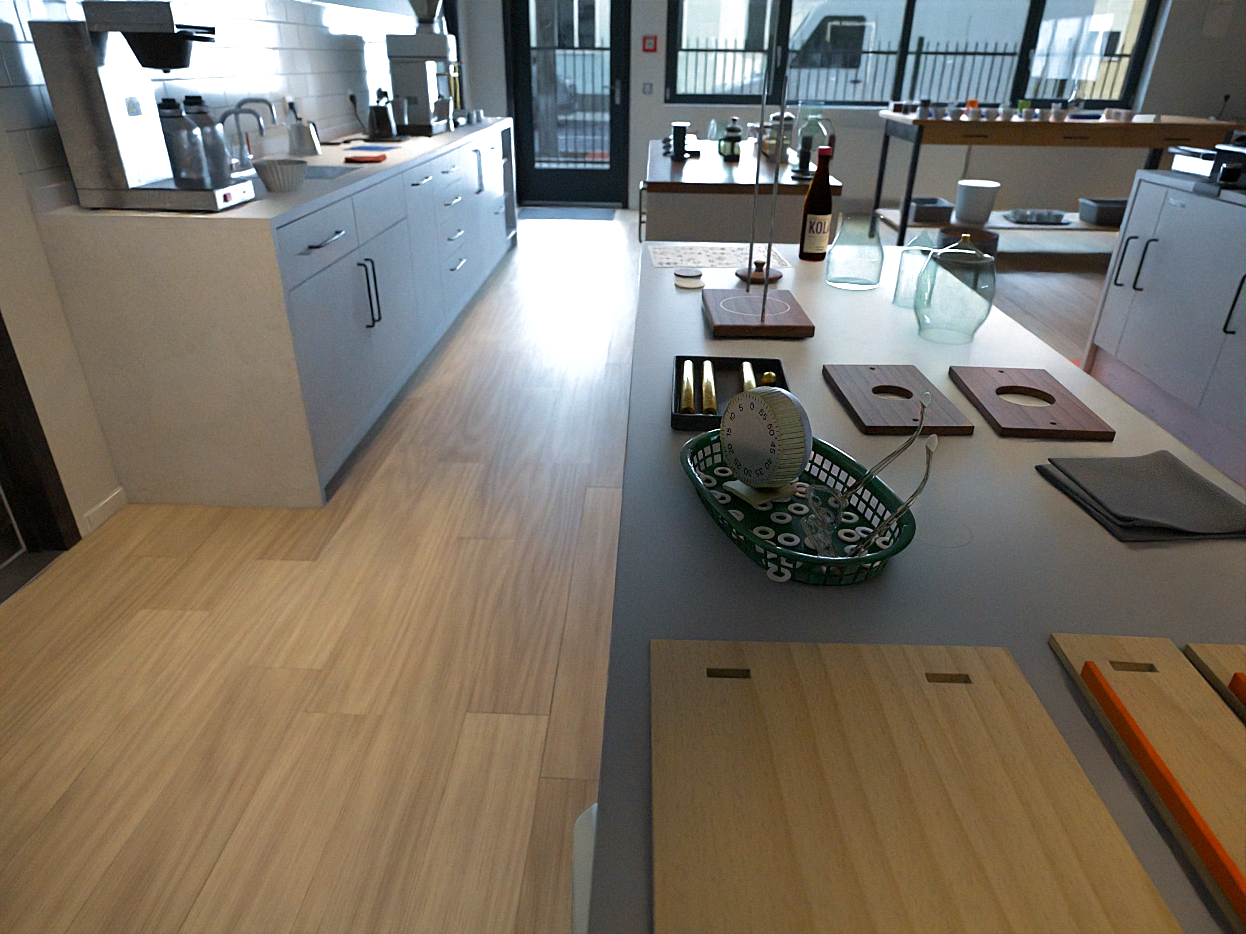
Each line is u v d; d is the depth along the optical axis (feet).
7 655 6.232
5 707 5.739
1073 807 1.507
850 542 2.374
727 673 1.847
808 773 1.572
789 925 1.295
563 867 4.659
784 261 5.682
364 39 14.846
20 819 4.906
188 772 5.241
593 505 8.426
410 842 4.795
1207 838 1.398
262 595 6.960
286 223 7.359
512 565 7.415
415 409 10.652
